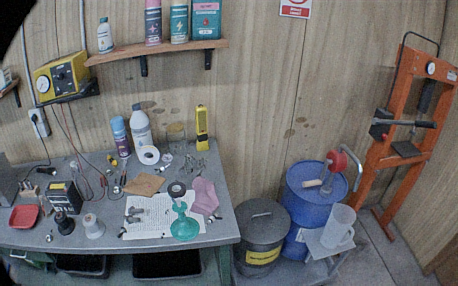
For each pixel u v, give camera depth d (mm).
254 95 1146
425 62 846
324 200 1213
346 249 1176
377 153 1208
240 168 1419
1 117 741
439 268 1403
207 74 1022
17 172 893
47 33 636
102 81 893
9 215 665
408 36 1072
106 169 992
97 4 664
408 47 833
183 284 1273
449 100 1076
